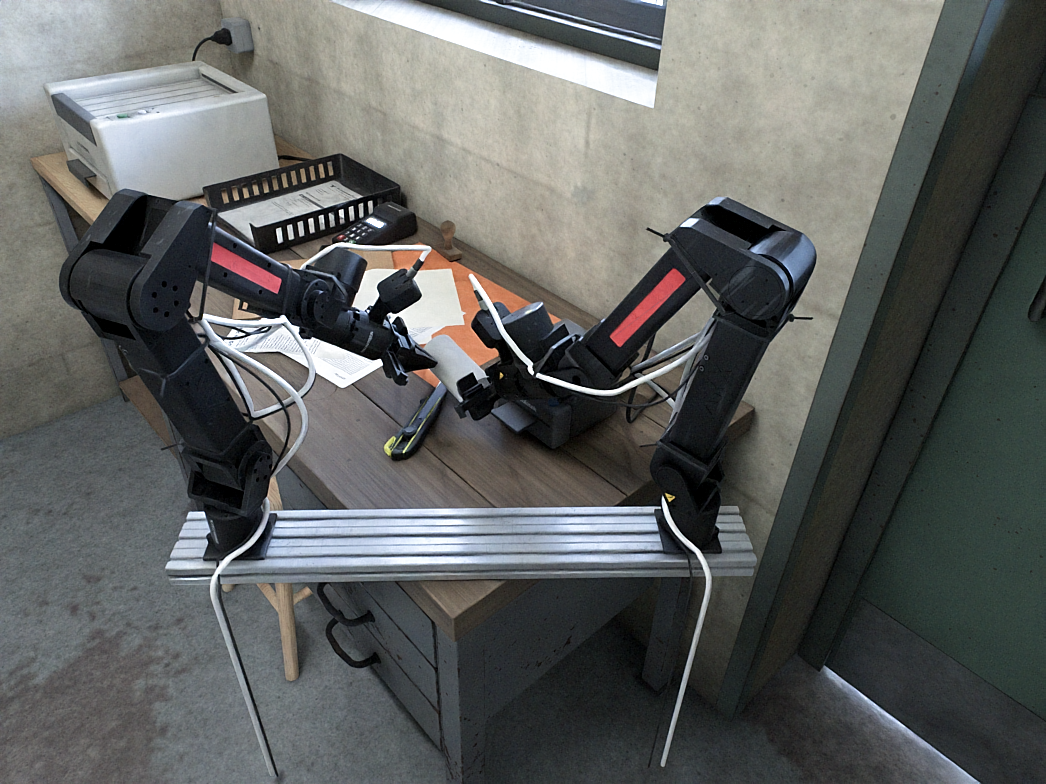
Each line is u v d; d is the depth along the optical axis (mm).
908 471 1324
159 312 653
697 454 839
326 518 954
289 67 1921
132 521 1982
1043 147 996
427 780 1476
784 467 1212
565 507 974
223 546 886
